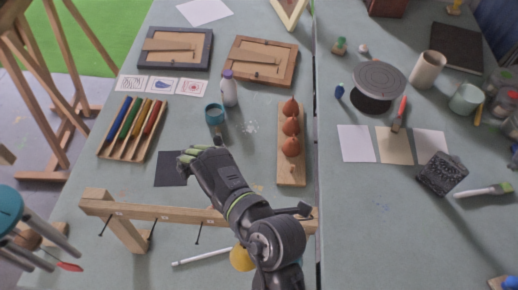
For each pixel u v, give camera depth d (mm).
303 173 1023
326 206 931
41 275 829
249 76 1254
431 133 1105
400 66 1297
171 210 598
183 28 1401
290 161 1046
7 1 1226
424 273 837
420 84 1208
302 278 431
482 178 1013
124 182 990
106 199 619
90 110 2120
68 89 2294
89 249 872
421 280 827
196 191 986
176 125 1125
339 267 835
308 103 1217
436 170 920
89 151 1047
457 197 957
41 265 588
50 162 1908
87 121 2143
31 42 1418
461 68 1292
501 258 871
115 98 1181
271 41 1383
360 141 1069
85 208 599
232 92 1128
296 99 1226
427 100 1196
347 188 968
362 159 1028
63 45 1660
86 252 867
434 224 917
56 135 1725
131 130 1078
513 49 1812
